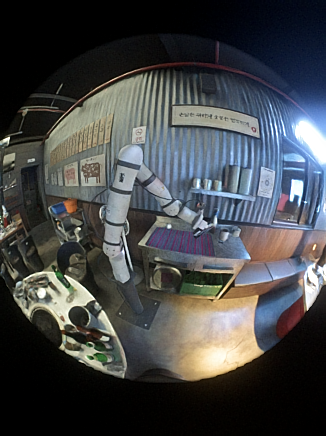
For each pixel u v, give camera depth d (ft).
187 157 3.051
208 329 1.853
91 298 1.343
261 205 2.766
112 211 1.250
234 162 2.694
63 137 4.067
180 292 3.210
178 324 2.238
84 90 1.991
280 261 2.690
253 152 2.374
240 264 2.096
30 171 7.434
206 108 2.254
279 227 2.674
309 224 1.921
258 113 1.695
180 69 1.613
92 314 0.952
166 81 2.112
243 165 2.602
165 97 2.446
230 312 2.315
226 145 2.601
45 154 5.332
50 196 6.541
